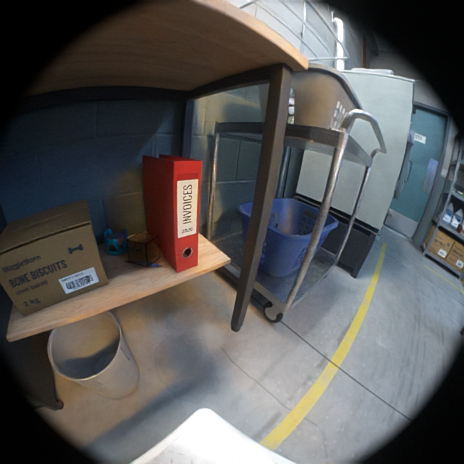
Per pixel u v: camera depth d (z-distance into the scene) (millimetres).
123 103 450
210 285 895
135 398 386
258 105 802
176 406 395
